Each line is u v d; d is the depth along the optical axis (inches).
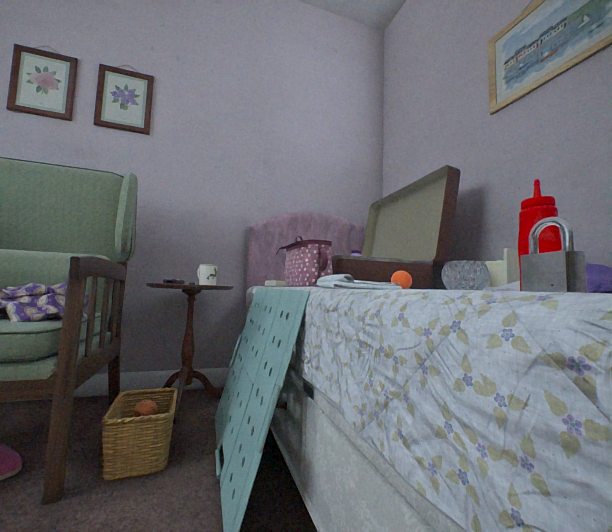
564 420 7.44
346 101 78.82
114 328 45.64
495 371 9.21
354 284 24.41
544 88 42.32
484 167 50.86
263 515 28.22
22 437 40.53
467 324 10.40
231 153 68.15
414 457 12.49
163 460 34.47
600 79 36.21
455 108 57.75
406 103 72.63
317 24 77.64
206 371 62.83
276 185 71.05
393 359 14.07
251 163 69.48
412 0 72.76
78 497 29.70
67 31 59.38
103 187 49.24
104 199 49.44
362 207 78.15
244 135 69.41
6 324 30.15
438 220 48.53
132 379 58.27
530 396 8.21
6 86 55.59
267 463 36.57
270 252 66.49
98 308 47.35
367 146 79.94
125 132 61.46
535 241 12.27
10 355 28.53
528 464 8.27
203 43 67.84
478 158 52.11
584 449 7.05
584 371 7.07
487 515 9.56
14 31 56.58
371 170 79.82
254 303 49.43
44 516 27.16
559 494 7.54
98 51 60.90
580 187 37.52
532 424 8.17
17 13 56.93
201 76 67.19
